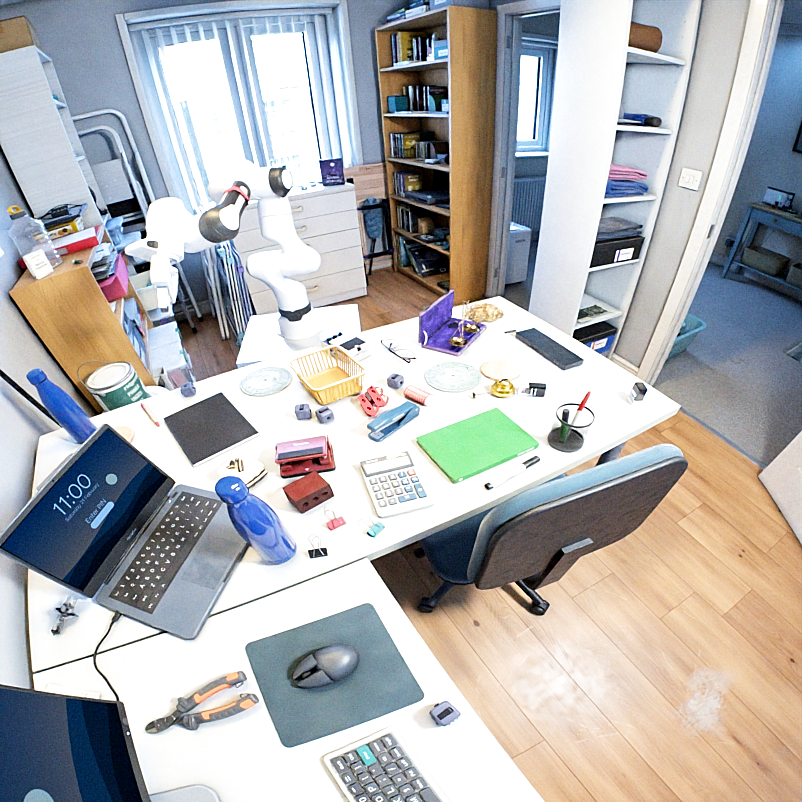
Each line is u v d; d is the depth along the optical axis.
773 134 2.430
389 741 0.477
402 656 0.589
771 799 0.703
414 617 1.289
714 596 1.244
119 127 1.846
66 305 1.237
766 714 0.904
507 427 0.944
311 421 1.010
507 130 2.021
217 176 1.001
